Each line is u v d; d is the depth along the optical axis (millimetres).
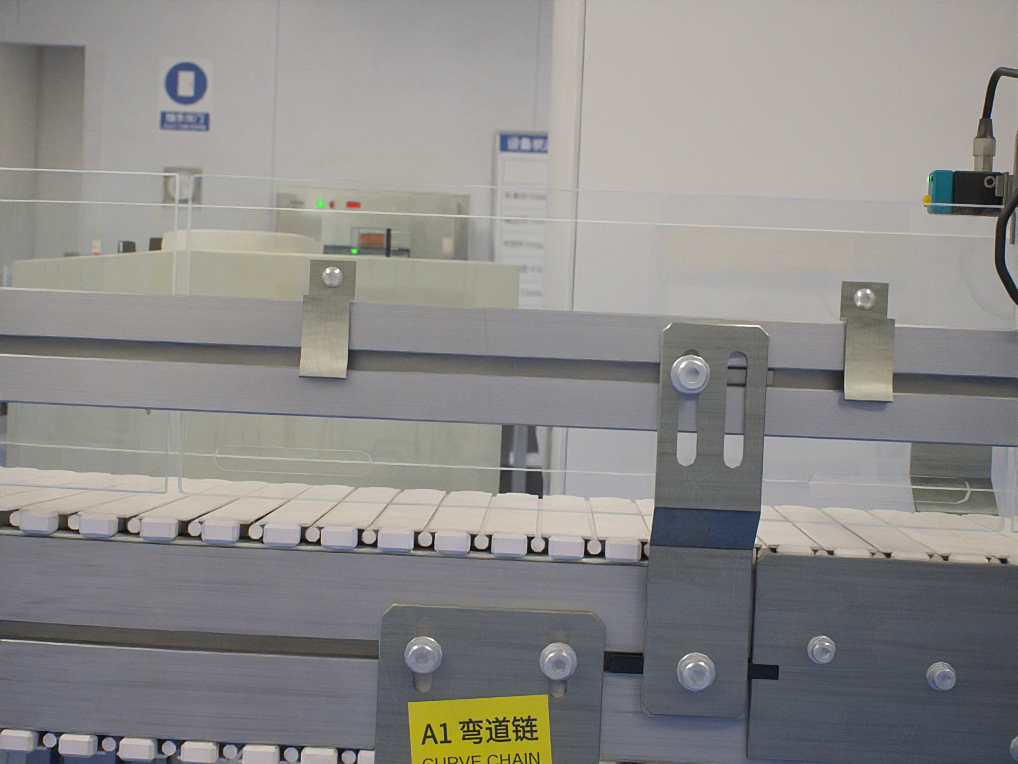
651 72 1301
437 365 731
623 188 1304
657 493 715
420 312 719
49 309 729
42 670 763
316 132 7447
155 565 756
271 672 754
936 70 1299
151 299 724
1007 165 1301
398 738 750
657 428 717
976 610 740
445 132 7431
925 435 715
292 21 7436
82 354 740
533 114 7418
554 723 747
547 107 7416
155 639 770
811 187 1302
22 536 764
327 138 7447
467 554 753
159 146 7468
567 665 736
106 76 7466
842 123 1301
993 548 773
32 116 11881
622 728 751
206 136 7461
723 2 1299
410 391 720
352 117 7441
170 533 753
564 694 749
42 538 762
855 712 742
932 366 714
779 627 742
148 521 754
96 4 7458
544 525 787
